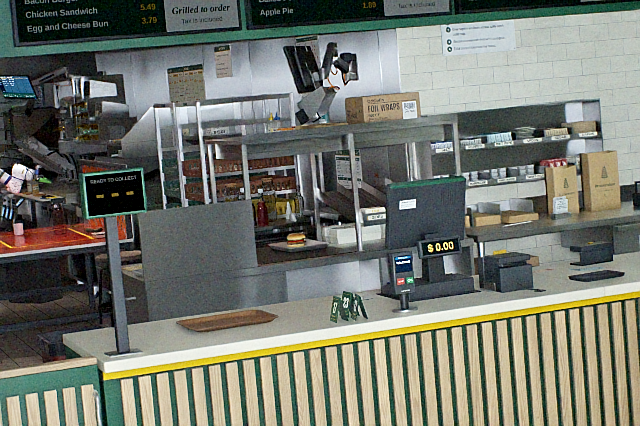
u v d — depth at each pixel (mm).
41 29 6765
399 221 5872
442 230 5959
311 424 5400
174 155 13275
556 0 7710
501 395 5664
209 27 7049
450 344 5585
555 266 6442
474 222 8322
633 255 6574
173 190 10692
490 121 8664
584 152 8901
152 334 5565
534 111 8764
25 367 5015
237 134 11180
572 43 8841
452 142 8460
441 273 5896
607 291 5767
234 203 7301
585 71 8883
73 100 15090
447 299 5785
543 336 5707
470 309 5557
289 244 8004
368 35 8811
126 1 6899
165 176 12425
